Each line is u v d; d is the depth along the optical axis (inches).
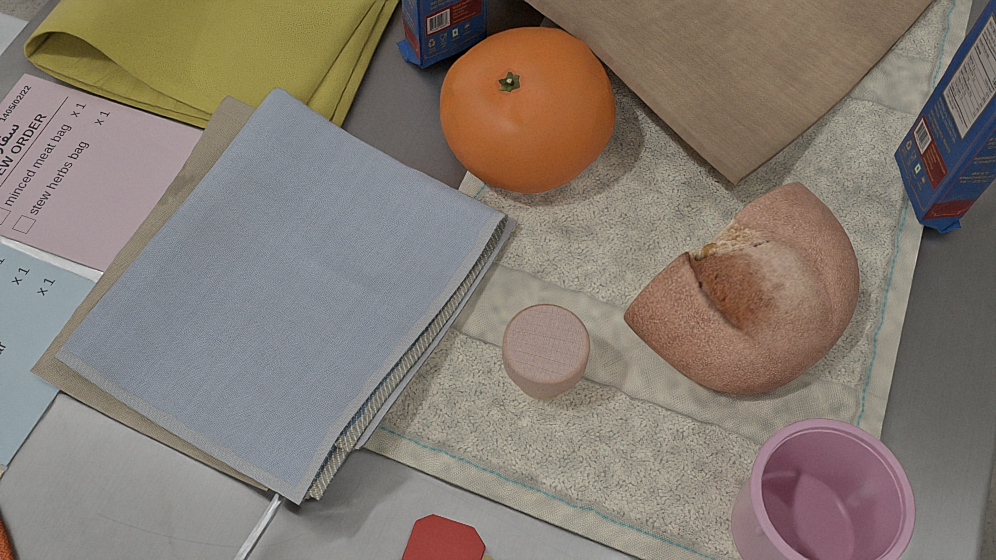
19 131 16.01
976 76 12.99
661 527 12.92
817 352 13.16
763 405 13.78
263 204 14.80
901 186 15.65
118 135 16.00
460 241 14.54
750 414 13.71
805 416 13.71
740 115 15.28
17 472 13.26
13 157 15.76
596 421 13.63
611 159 15.82
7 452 13.36
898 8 17.27
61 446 13.45
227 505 13.08
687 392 13.86
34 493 13.12
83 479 13.22
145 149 15.87
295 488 12.54
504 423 13.59
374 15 17.11
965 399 13.98
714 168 15.77
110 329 13.63
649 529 12.90
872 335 14.34
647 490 13.16
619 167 15.75
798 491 13.09
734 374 12.98
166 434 13.46
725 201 15.46
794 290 12.83
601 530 12.89
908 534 11.14
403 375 13.30
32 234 15.06
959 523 13.11
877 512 12.06
